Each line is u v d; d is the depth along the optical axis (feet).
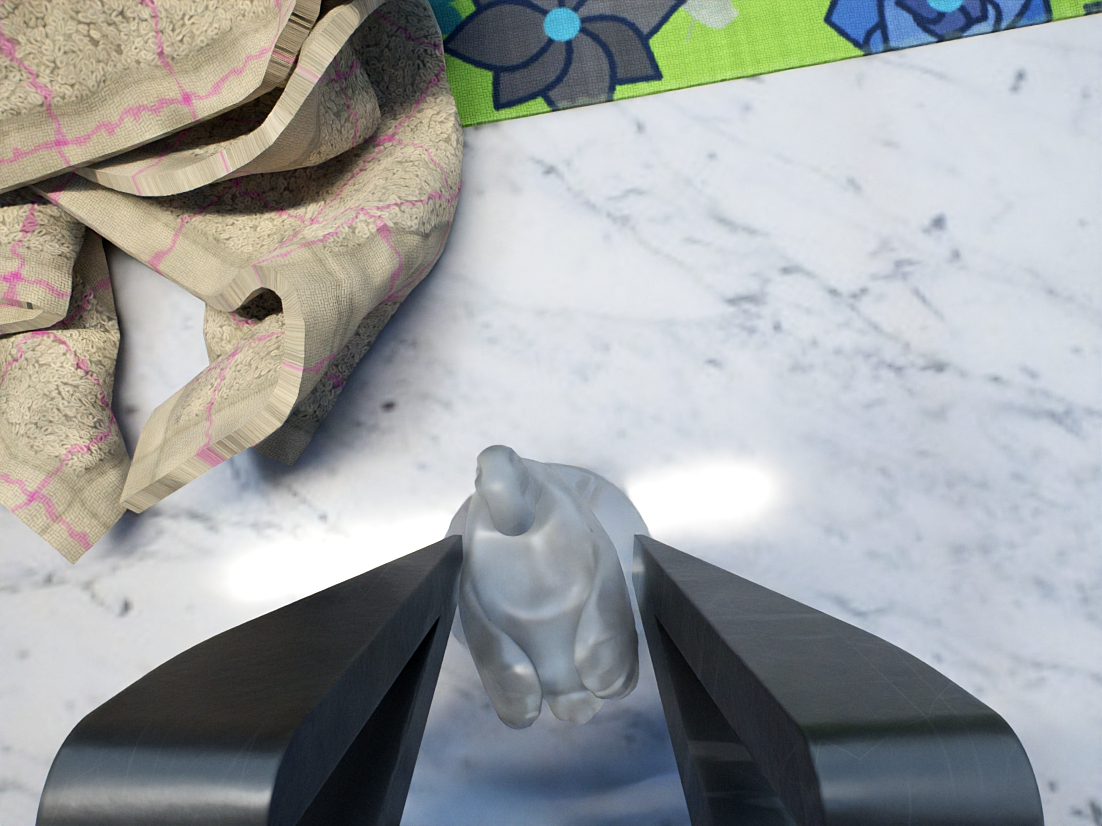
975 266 0.589
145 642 0.561
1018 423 0.570
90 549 0.572
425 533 0.568
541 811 0.536
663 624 0.398
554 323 0.590
